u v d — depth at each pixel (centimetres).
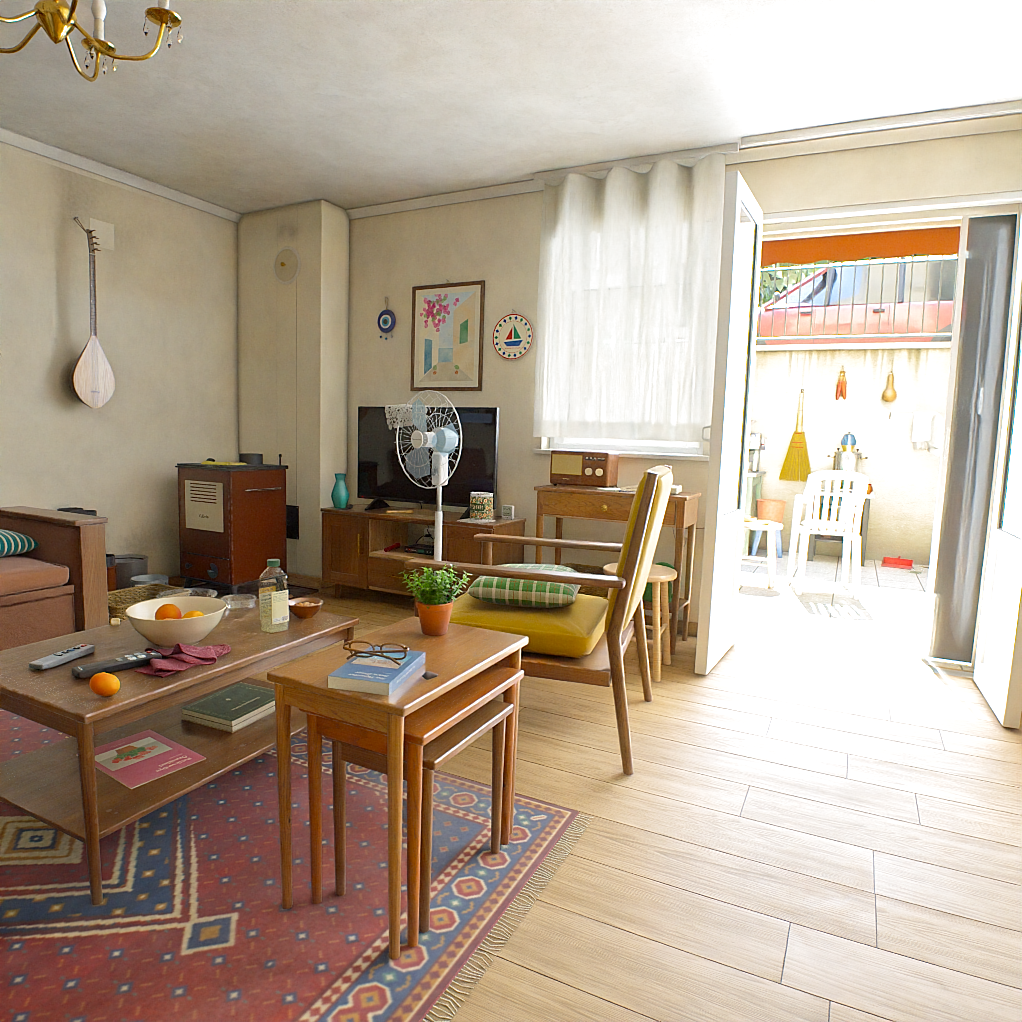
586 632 216.0
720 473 282.8
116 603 331.3
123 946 127.8
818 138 303.7
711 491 285.2
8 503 335.0
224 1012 114.1
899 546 604.0
